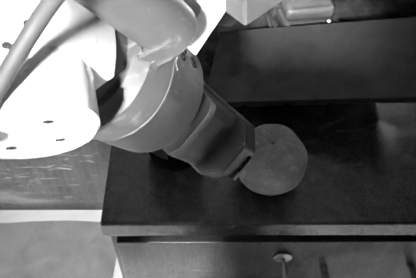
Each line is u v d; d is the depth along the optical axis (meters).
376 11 0.832
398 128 0.663
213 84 0.683
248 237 0.616
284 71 0.663
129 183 0.600
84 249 1.548
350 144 0.644
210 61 0.745
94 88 0.232
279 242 0.613
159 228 0.572
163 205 0.581
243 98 0.654
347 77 0.629
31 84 0.199
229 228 0.574
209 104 0.344
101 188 1.414
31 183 1.390
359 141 0.648
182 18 0.258
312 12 0.732
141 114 0.286
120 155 0.628
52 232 1.586
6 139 0.223
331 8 0.735
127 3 0.223
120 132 0.292
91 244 1.560
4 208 1.492
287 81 0.651
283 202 0.586
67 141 0.240
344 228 0.577
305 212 0.577
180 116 0.315
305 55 0.670
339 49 0.660
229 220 0.569
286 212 0.577
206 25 0.321
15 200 1.458
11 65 0.179
